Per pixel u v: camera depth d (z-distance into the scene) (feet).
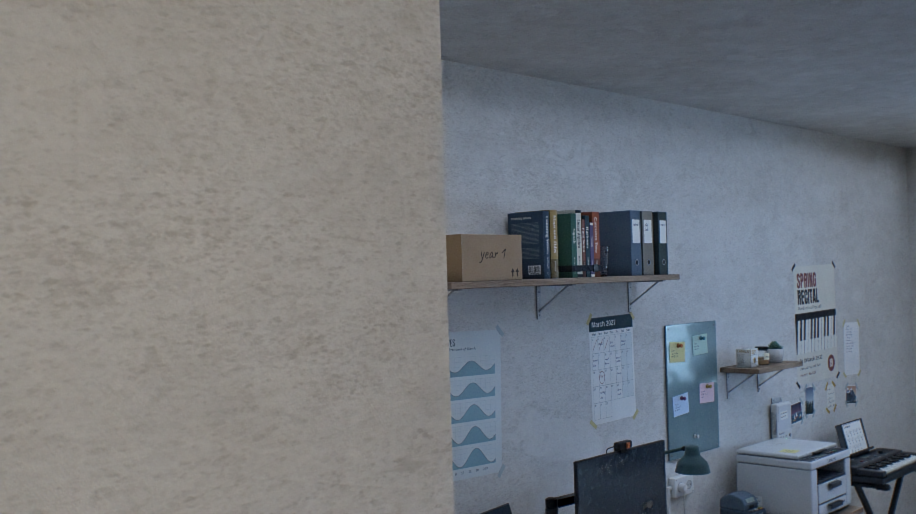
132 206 2.858
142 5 2.901
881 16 9.782
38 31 2.679
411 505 3.594
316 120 3.344
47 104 2.690
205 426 3.004
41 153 2.674
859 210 19.320
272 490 3.168
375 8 3.550
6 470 2.580
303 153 3.301
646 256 12.886
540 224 11.485
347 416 3.397
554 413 12.426
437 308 3.721
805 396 17.387
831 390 18.143
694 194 14.972
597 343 13.104
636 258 12.720
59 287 2.697
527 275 11.623
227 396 3.062
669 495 14.117
